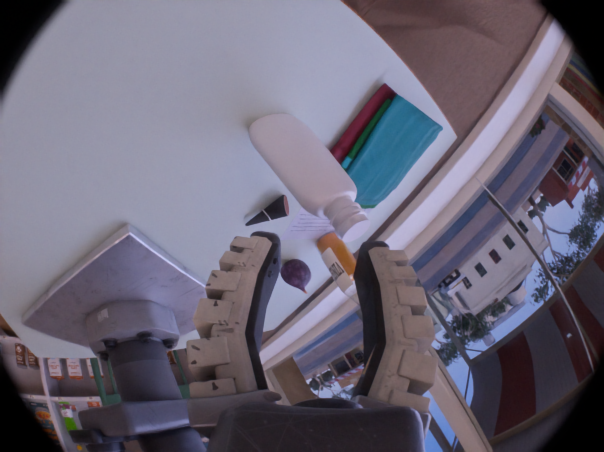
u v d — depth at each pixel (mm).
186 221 272
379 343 70
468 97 425
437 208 584
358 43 196
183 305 376
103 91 125
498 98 359
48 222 161
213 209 280
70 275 208
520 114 440
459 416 500
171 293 334
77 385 885
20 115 83
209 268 363
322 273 596
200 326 73
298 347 992
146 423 176
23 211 132
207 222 290
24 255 157
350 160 300
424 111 317
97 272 228
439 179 471
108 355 281
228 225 313
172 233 274
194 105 179
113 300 277
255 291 86
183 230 280
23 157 106
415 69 512
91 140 146
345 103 251
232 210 297
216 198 270
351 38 189
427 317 75
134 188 204
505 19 300
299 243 434
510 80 329
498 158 504
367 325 89
